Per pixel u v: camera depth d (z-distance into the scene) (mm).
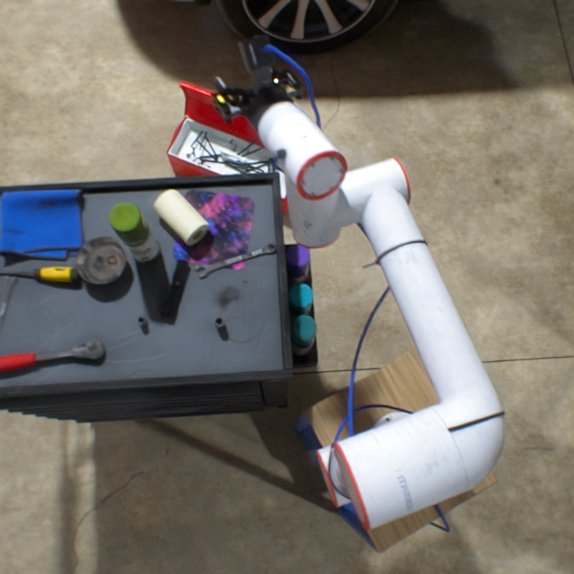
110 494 2020
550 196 2375
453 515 2012
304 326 1345
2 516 1995
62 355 1199
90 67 2533
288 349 1211
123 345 1227
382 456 716
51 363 1214
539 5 2659
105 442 2071
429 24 2621
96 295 1259
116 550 1968
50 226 1298
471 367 770
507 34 2609
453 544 1985
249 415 2104
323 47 2490
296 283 1566
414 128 2462
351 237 2312
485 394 757
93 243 1256
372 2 2263
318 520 2003
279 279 1257
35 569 1948
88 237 1298
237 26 2336
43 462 2049
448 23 2623
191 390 1259
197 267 1273
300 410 2111
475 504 2024
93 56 2550
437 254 2295
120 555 1963
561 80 2541
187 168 2289
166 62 2545
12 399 1249
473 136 2454
